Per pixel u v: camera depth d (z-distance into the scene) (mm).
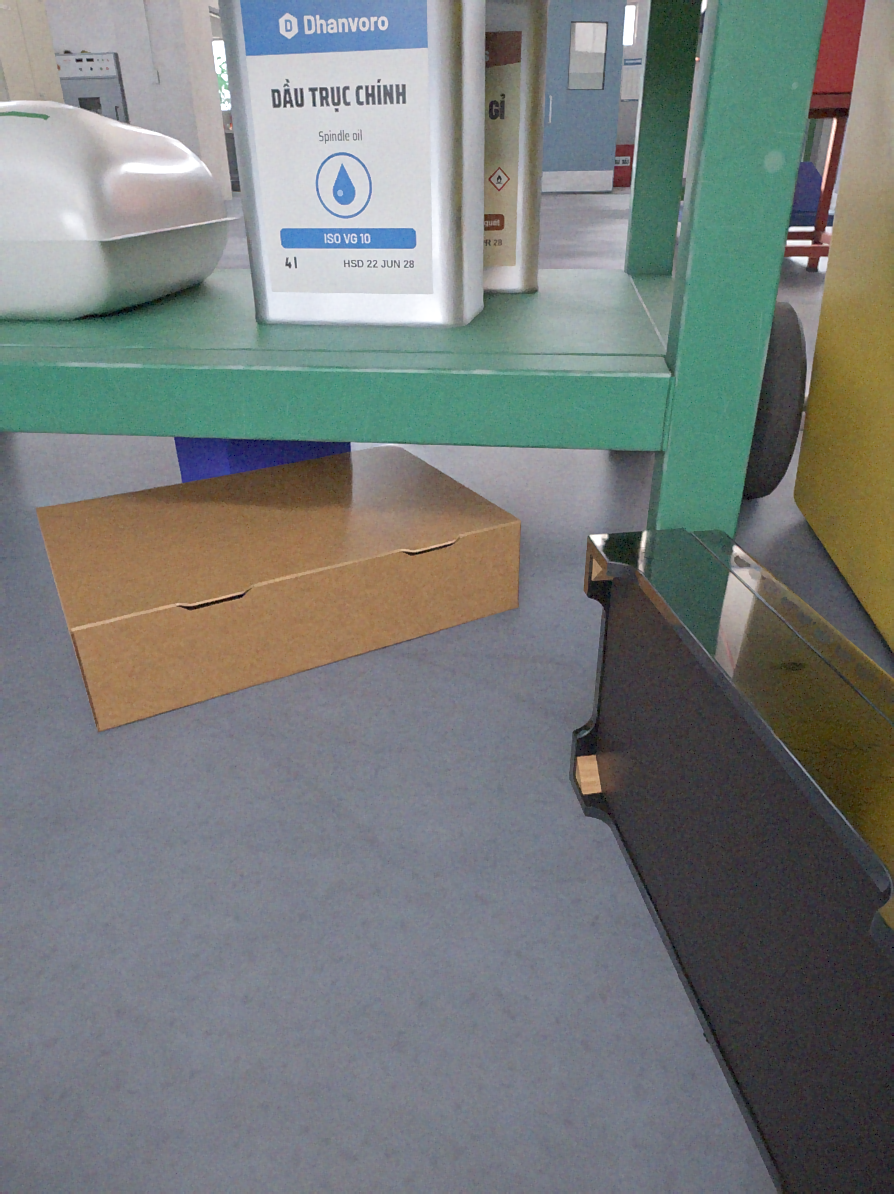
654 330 573
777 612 311
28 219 598
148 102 8942
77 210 591
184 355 522
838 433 647
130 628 473
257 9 522
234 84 547
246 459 771
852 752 235
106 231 610
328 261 587
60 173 585
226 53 543
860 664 278
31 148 586
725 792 283
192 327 611
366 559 535
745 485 775
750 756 263
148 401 513
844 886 217
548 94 9846
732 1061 295
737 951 284
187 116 8952
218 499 634
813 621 305
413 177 549
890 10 556
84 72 8926
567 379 469
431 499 627
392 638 574
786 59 382
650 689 346
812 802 226
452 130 534
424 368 479
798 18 374
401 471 685
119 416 521
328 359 505
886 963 202
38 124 595
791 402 703
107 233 611
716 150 404
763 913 263
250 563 529
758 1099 277
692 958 325
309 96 539
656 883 358
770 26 377
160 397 510
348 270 587
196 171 780
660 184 839
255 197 577
